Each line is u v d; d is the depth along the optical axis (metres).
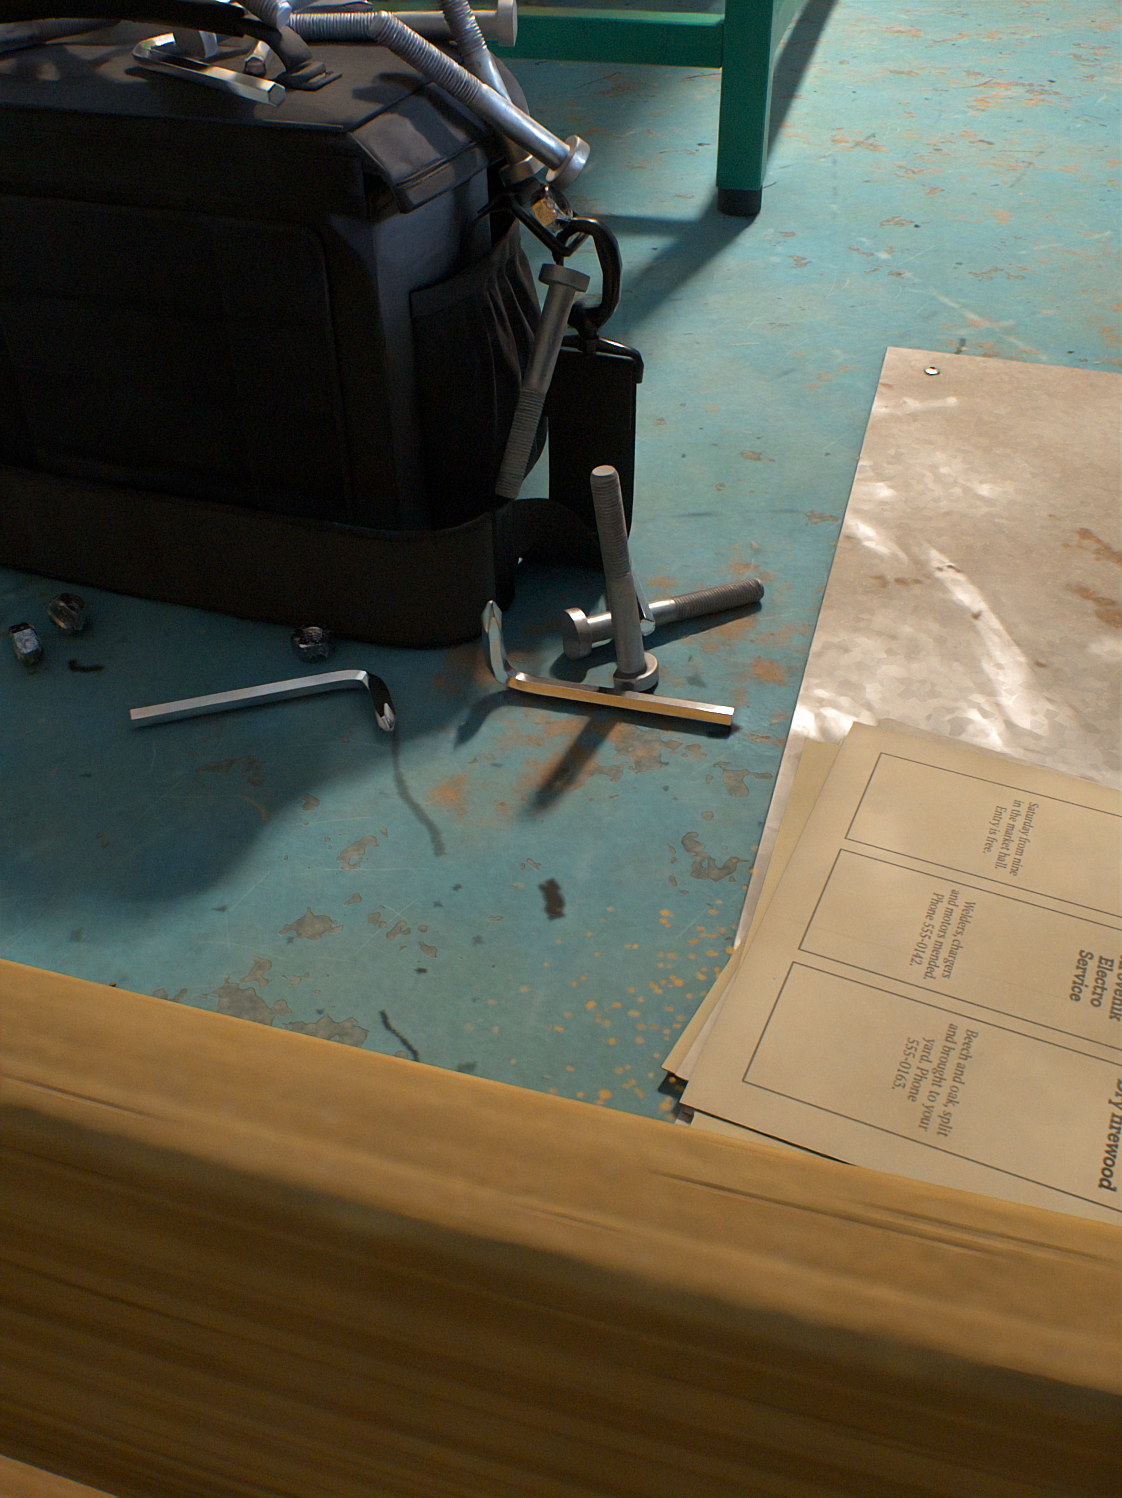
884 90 1.288
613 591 0.557
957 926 0.465
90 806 0.535
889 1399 0.071
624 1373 0.078
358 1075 0.082
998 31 1.470
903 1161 0.396
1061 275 0.930
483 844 0.515
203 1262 0.085
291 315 0.543
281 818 0.528
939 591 0.631
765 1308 0.071
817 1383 0.072
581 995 0.459
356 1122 0.080
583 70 1.357
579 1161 0.078
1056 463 0.721
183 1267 0.086
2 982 0.088
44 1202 0.086
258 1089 0.082
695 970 0.467
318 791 0.539
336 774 0.547
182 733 0.568
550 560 0.659
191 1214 0.081
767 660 0.599
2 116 0.538
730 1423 0.078
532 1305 0.075
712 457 0.739
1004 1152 0.398
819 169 1.108
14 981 0.088
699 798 0.532
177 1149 0.079
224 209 0.530
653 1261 0.073
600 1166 0.077
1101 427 0.752
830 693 0.574
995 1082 0.416
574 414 0.629
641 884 0.498
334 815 0.529
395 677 0.595
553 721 0.570
